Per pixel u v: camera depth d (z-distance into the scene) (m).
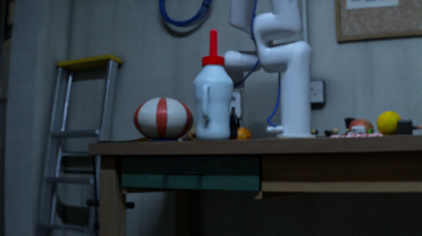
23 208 2.420
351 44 1.952
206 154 1.516
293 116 1.553
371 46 1.913
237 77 1.835
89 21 2.613
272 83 2.099
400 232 1.800
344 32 1.959
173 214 2.271
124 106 2.451
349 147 1.315
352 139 1.312
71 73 2.602
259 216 2.077
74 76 2.628
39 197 2.439
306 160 1.418
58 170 2.491
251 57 1.760
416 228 1.773
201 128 1.619
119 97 2.470
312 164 1.408
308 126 1.564
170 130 1.769
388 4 1.880
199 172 1.545
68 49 2.664
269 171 1.468
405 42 1.849
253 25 1.619
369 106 1.900
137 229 2.357
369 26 1.912
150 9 2.428
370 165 1.330
